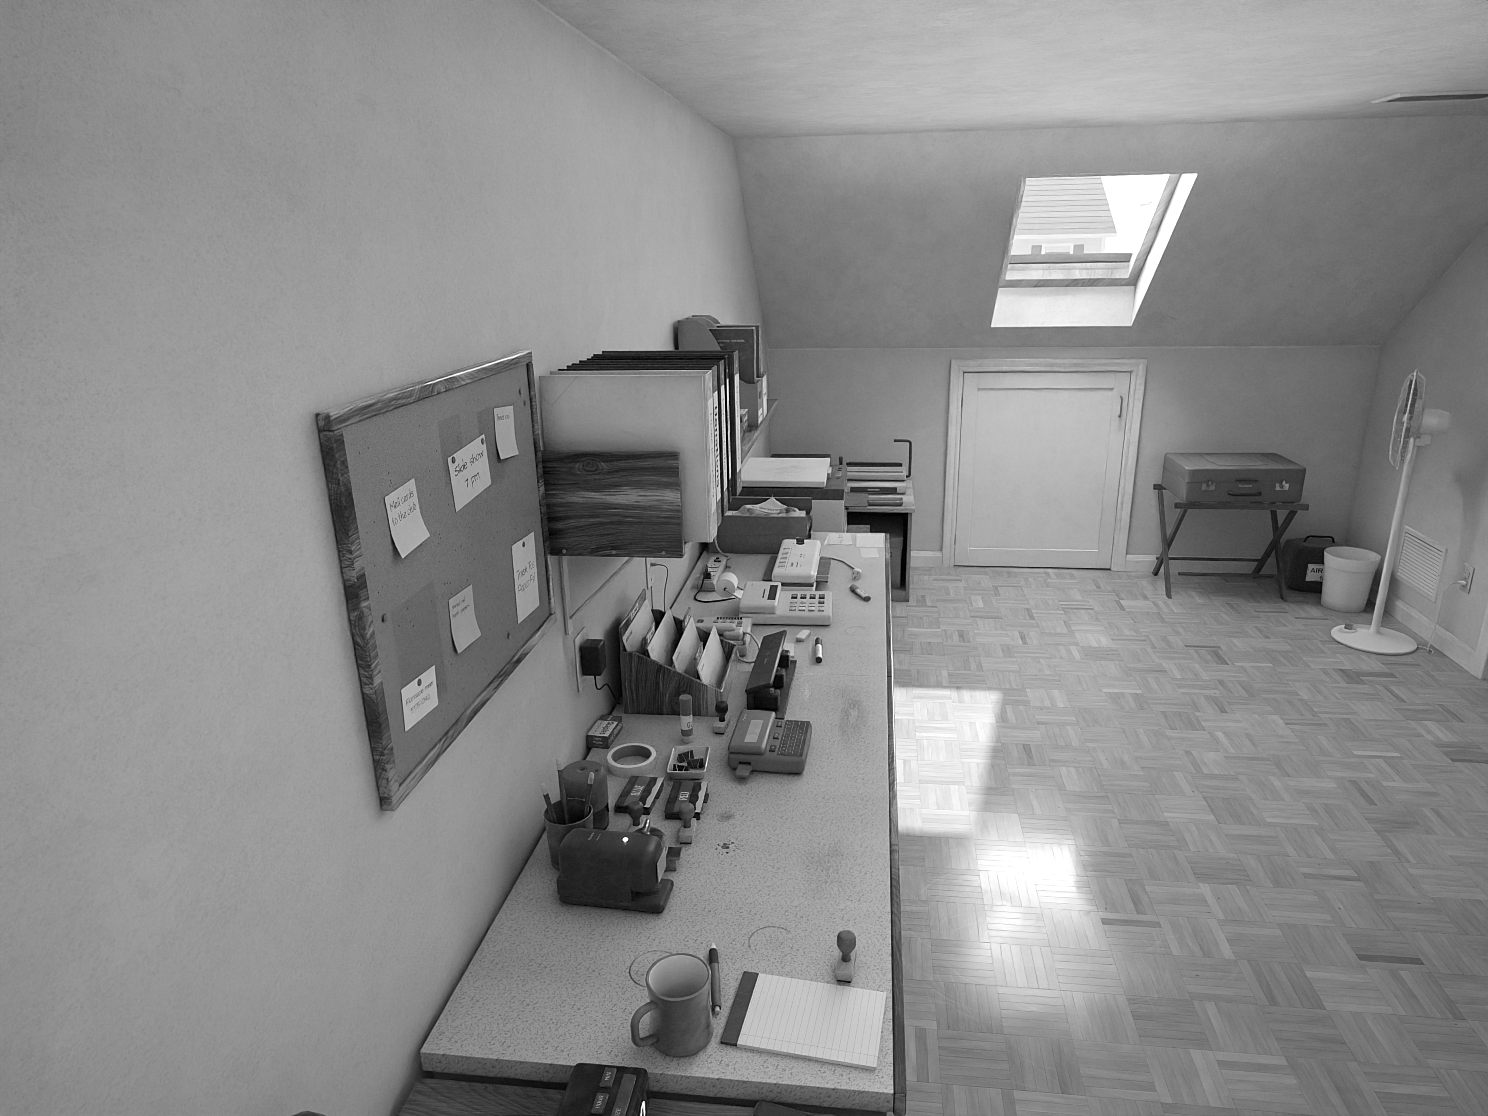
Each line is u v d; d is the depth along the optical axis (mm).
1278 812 3017
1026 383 4980
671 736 1999
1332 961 2396
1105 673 4000
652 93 2414
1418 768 3249
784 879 1543
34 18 655
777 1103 1197
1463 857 2783
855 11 1713
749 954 1382
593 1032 1250
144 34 753
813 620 2550
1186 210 3948
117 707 740
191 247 809
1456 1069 2081
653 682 2066
